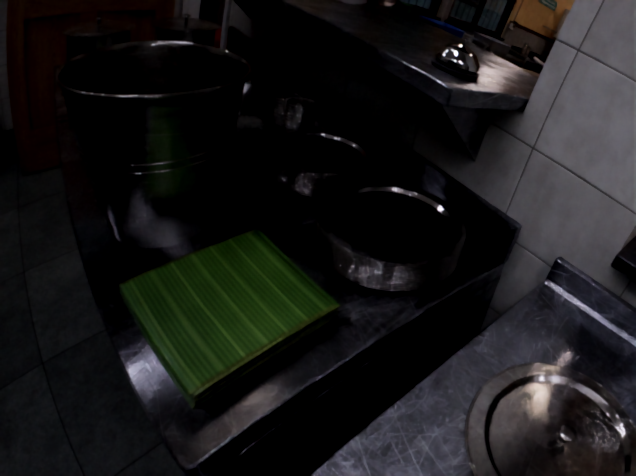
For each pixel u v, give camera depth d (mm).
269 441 328
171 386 251
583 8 529
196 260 341
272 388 331
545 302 682
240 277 371
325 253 491
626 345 703
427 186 743
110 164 221
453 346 771
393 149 736
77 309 585
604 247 692
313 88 751
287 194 563
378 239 537
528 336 590
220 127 340
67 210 686
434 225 643
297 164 563
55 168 689
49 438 337
